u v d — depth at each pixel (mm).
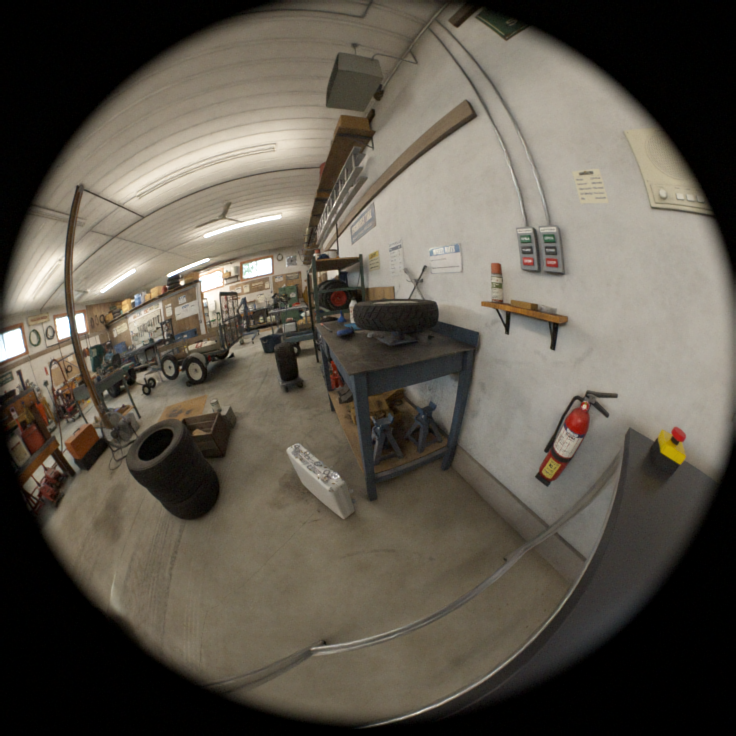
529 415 615
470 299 872
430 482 1065
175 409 1783
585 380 356
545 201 299
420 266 1194
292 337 3932
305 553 593
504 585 255
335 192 2001
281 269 7854
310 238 5210
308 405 2081
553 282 425
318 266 2272
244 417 1820
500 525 608
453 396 1139
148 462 420
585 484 275
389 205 1304
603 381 282
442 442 1123
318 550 624
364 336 1128
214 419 1420
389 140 898
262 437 1540
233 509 765
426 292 1209
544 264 413
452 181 656
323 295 2195
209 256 5168
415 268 1253
